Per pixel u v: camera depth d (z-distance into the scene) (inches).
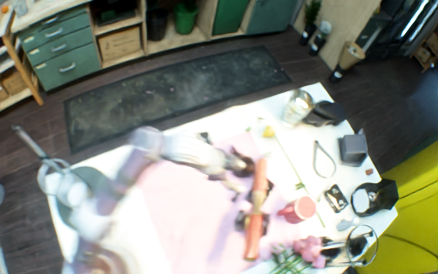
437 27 113.72
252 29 91.24
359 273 51.08
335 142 37.36
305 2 87.98
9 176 54.37
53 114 67.43
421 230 30.99
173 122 73.69
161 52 83.92
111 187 11.85
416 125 97.49
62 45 55.73
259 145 34.63
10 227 47.47
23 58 57.75
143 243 25.92
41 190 55.76
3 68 46.36
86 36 58.50
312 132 37.39
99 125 68.71
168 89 78.87
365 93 97.66
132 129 70.09
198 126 34.40
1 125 60.90
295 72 93.57
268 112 37.62
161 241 26.45
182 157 12.35
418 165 39.12
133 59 79.93
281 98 39.47
